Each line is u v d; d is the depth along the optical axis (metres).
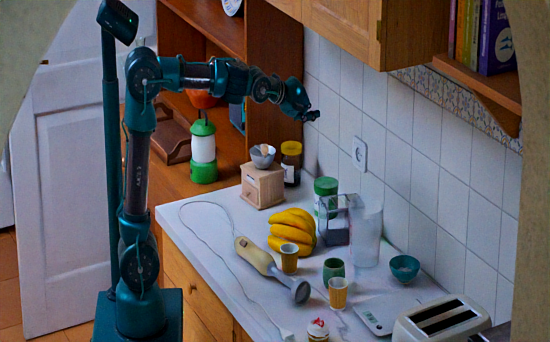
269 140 3.963
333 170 3.859
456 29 2.800
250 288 3.322
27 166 4.725
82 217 4.923
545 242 1.733
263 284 3.343
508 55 2.730
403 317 2.774
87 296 5.037
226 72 3.137
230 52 3.946
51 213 4.843
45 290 4.922
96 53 4.759
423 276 3.386
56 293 4.953
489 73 2.713
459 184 3.175
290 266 3.377
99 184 4.923
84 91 4.768
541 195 1.727
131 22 3.200
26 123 4.672
